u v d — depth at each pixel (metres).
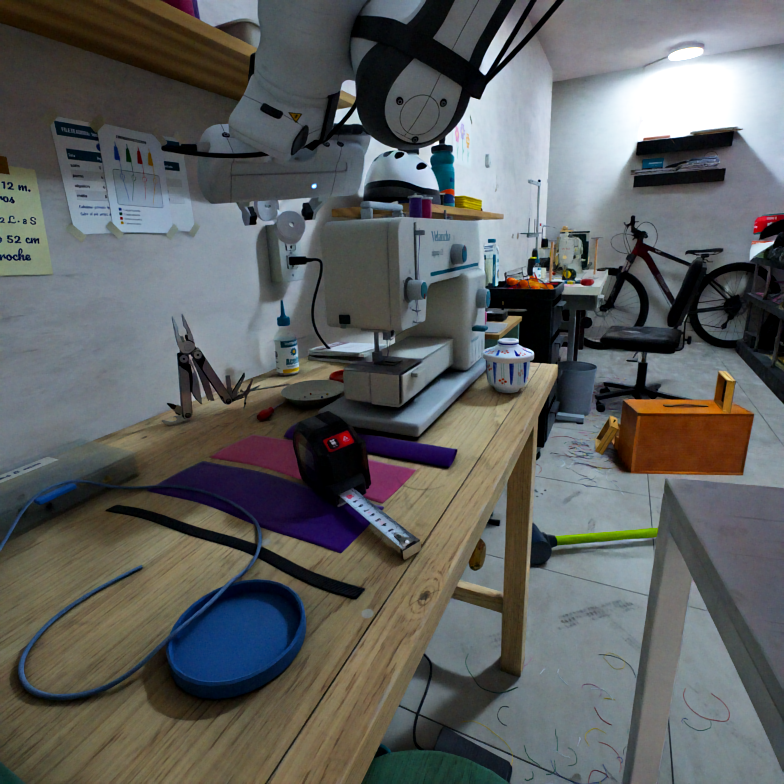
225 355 0.908
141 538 0.434
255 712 0.267
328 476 0.469
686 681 1.083
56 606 0.354
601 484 1.951
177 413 0.713
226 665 0.294
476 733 0.989
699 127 3.894
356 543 0.415
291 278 1.017
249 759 0.242
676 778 0.890
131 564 0.398
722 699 1.037
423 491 0.496
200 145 0.488
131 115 0.696
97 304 0.675
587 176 4.351
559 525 1.688
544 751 0.948
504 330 1.627
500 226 2.785
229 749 0.248
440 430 0.652
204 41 0.615
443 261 0.711
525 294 1.956
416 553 0.399
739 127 3.781
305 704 0.271
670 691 0.500
